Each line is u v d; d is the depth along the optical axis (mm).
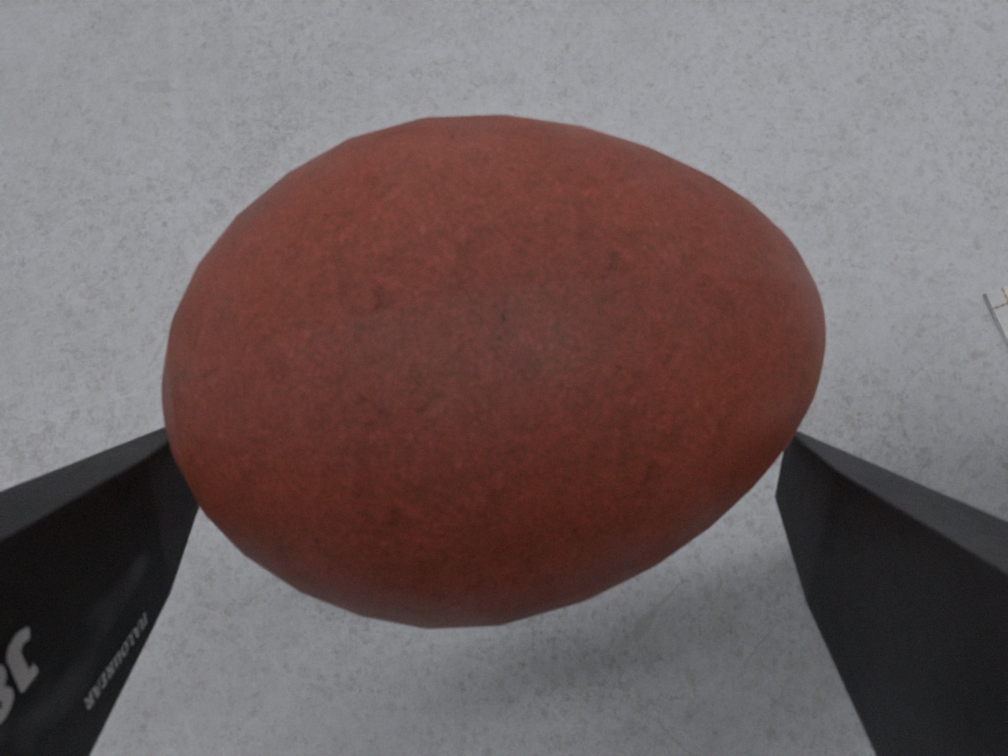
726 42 367
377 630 327
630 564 83
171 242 355
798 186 355
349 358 69
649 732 319
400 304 69
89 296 352
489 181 74
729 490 85
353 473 71
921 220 352
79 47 371
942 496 83
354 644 326
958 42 365
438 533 72
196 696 324
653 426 74
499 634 326
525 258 71
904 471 334
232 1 374
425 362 68
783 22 368
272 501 74
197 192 359
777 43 367
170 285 352
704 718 320
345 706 322
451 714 321
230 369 74
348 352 69
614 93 364
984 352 342
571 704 321
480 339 69
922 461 335
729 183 356
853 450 336
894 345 343
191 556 333
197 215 357
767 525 332
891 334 344
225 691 324
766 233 88
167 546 94
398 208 73
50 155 363
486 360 68
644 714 320
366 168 77
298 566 79
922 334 344
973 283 347
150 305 351
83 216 358
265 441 72
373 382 69
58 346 348
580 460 72
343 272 71
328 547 75
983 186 354
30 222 358
